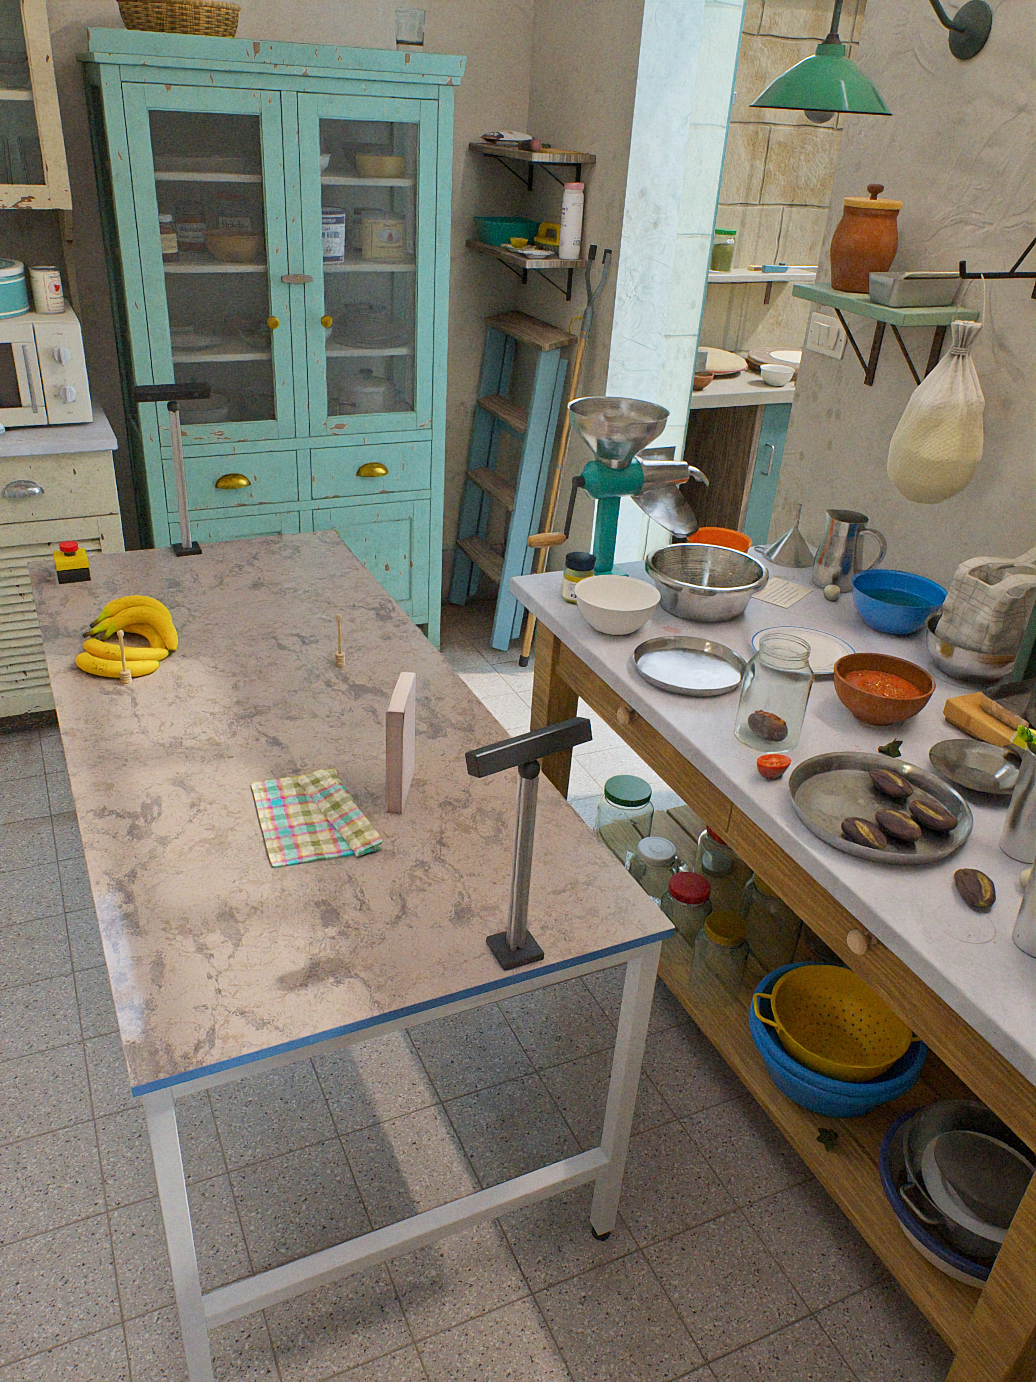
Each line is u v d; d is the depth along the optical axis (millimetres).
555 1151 2007
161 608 2172
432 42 3173
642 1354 1690
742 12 2849
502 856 1625
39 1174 1907
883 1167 1657
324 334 3025
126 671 2008
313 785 1739
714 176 3035
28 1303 1708
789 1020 1943
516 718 3391
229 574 2489
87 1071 2110
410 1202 1899
